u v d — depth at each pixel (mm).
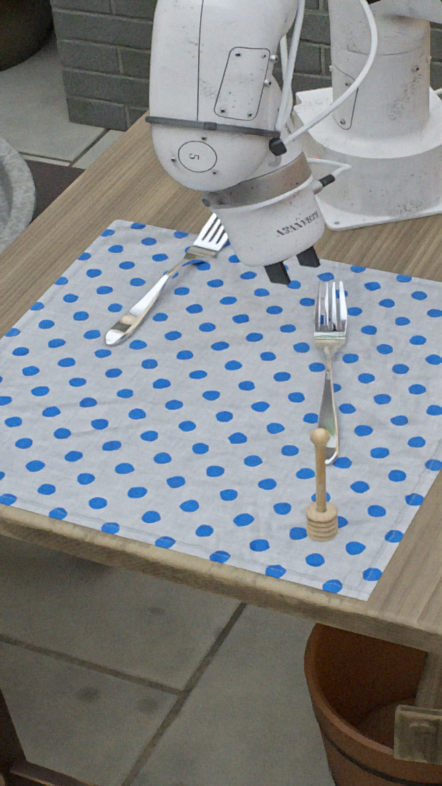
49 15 3021
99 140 2779
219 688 1740
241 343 1180
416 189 1288
